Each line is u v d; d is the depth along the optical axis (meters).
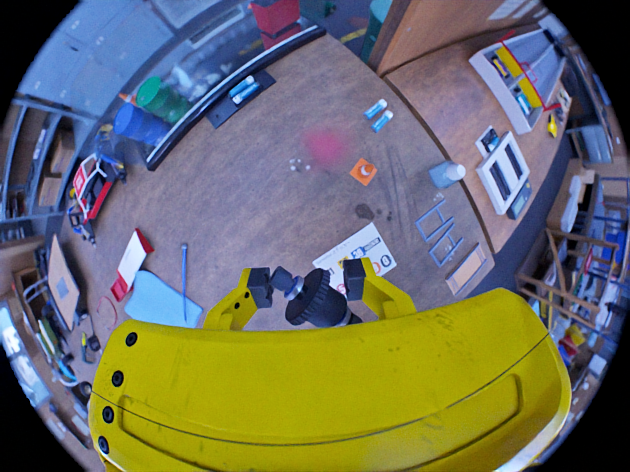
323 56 0.297
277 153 0.325
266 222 0.340
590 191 0.764
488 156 0.322
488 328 0.051
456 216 0.335
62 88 0.353
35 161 0.502
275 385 0.050
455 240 0.341
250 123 0.317
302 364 0.056
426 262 0.347
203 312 0.365
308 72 0.303
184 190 0.333
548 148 0.316
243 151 0.324
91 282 0.368
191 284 0.357
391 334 0.060
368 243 0.341
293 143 0.322
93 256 0.356
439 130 0.332
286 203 0.336
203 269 0.353
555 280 0.827
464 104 0.319
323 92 0.309
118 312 0.377
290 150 0.324
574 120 0.730
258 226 0.341
